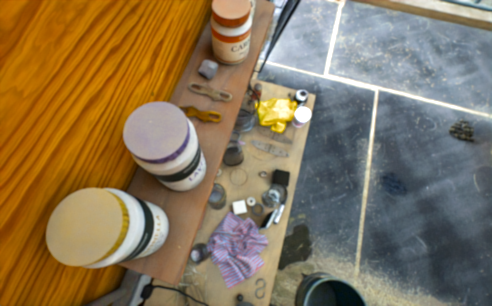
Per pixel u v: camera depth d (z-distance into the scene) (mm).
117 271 528
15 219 243
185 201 449
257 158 1022
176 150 283
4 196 224
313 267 1648
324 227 1744
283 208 947
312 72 2246
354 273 1637
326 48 2352
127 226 266
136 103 401
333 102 2128
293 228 1741
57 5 220
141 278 588
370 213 1781
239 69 561
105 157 361
